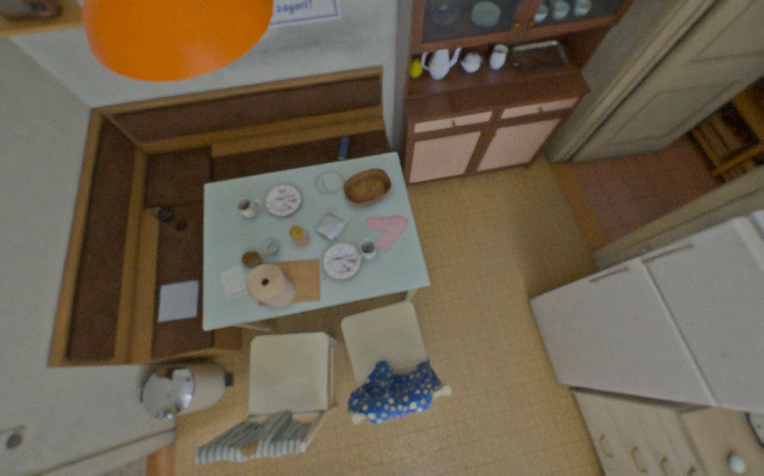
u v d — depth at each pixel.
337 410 2.000
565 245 2.404
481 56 1.914
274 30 1.586
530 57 1.908
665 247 1.128
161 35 0.504
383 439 1.943
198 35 0.516
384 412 1.194
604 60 1.959
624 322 1.378
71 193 1.553
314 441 1.939
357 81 1.915
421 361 1.678
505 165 2.495
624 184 2.597
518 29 1.512
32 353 1.248
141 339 1.718
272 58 1.722
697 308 1.055
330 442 1.937
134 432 1.661
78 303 1.427
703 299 1.030
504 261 2.358
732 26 1.588
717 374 1.030
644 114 2.174
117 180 1.791
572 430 1.961
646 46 1.678
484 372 2.081
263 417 1.618
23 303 1.249
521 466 1.893
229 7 0.532
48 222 1.411
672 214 1.704
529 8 1.424
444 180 2.611
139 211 1.980
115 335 1.584
